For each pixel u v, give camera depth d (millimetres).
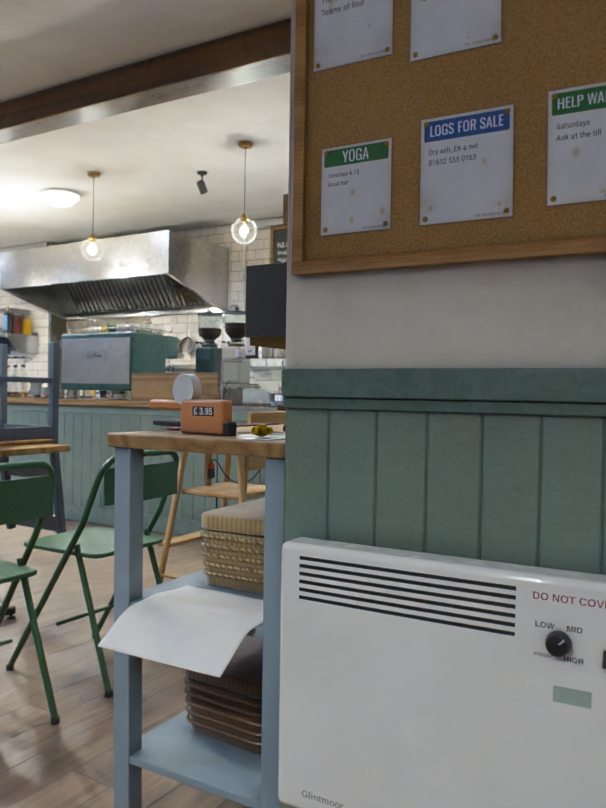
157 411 5010
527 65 1067
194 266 7021
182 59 3638
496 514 1109
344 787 1138
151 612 1470
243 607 1494
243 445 1367
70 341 5472
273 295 1378
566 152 1039
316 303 1264
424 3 1145
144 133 4870
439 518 1155
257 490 3175
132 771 1549
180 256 6833
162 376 4992
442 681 1056
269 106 4380
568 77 1038
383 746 1103
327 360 1254
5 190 6302
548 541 1071
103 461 5278
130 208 6900
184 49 3632
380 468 1206
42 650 2132
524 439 1087
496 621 1015
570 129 1036
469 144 1111
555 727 975
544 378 1057
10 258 7787
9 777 1799
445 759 1054
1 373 3407
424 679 1070
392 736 1096
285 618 1190
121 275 6974
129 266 6922
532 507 1082
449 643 1050
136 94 3813
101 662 2313
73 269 7303
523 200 1073
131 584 1537
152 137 4946
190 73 3613
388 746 1099
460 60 1118
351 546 1163
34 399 5603
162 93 3797
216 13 3292
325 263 1232
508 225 1084
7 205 6822
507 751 1008
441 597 1055
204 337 5239
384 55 1181
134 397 5122
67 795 1726
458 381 1121
